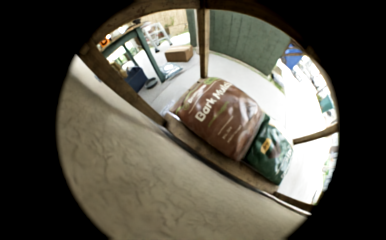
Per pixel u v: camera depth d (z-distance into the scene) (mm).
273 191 296
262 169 304
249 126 328
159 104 753
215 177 288
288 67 1006
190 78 826
